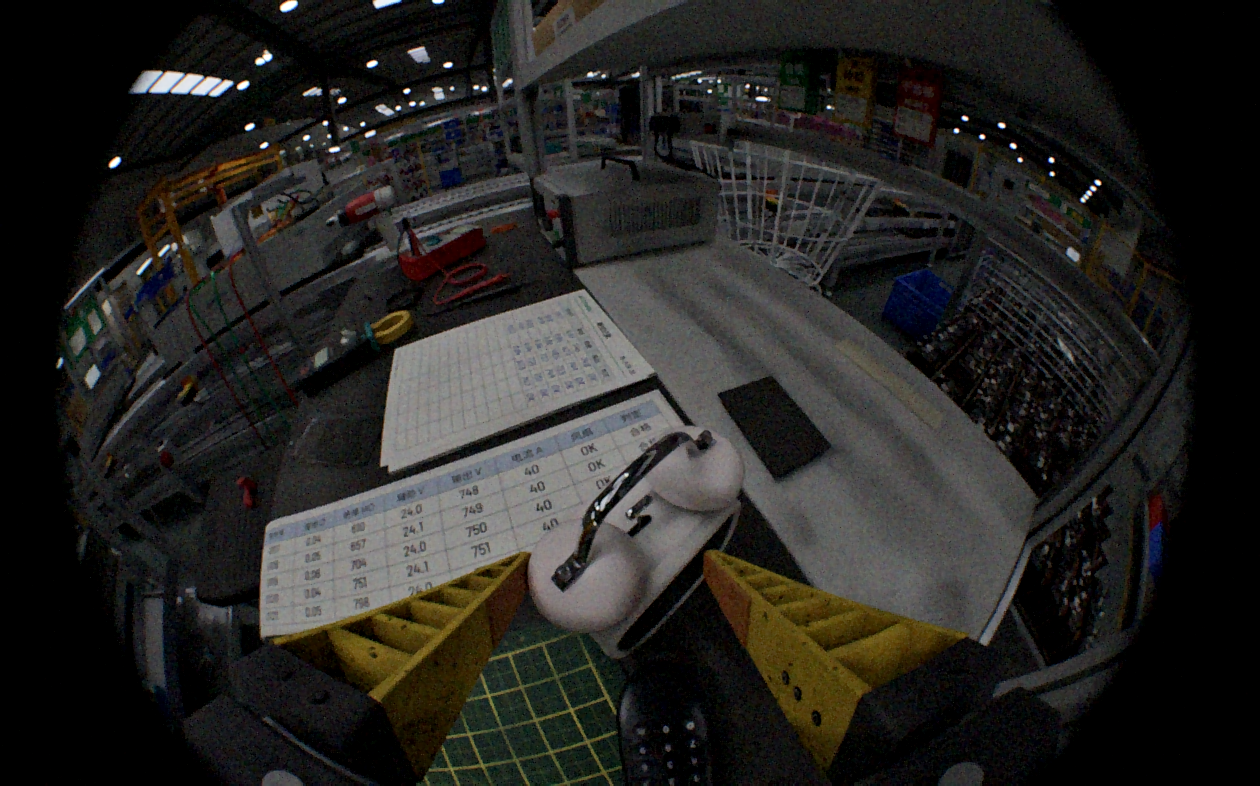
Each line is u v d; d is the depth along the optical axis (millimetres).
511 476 285
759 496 262
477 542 240
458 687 50
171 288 2225
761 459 285
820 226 1580
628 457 297
